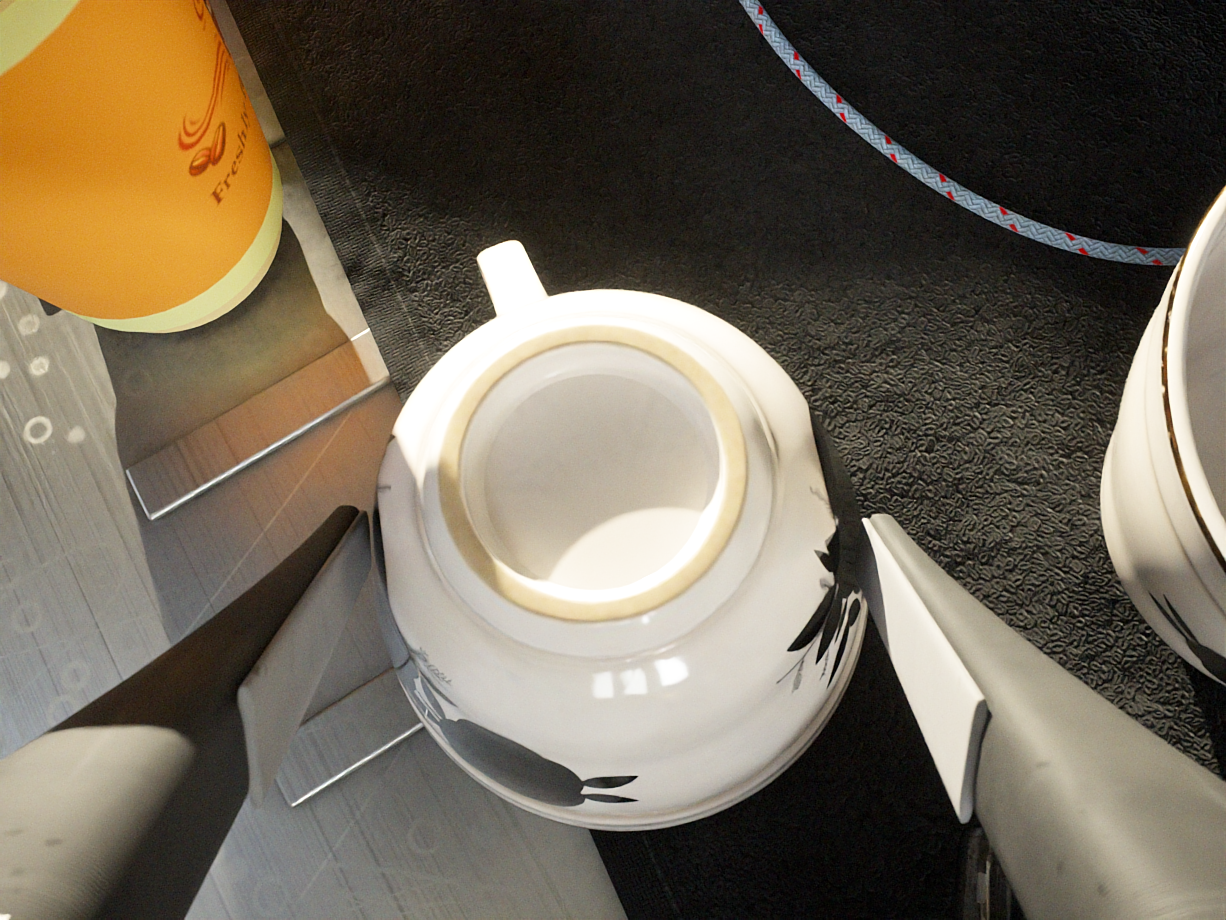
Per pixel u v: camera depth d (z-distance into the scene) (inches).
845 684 6.82
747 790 6.55
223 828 3.66
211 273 7.40
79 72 5.15
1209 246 4.75
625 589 4.67
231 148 6.82
